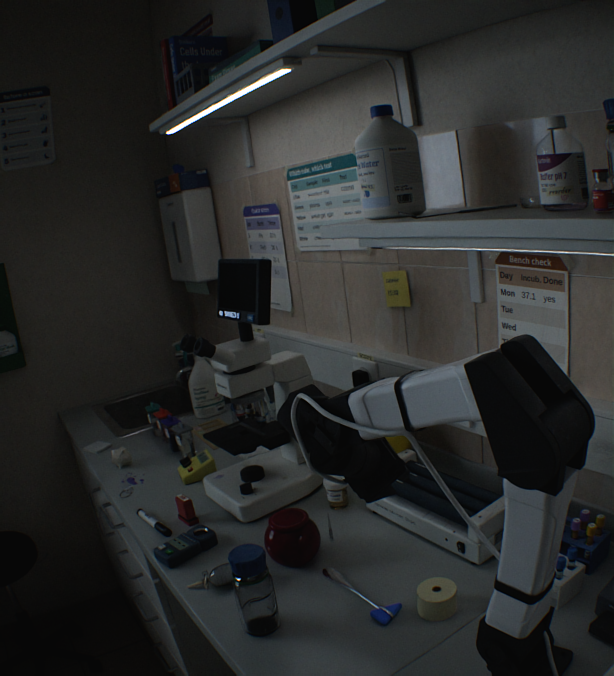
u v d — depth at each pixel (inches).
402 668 27.02
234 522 44.76
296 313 61.72
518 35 30.64
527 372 20.04
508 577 20.83
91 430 69.82
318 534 37.98
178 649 52.51
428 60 37.52
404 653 28.09
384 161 33.87
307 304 59.36
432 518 37.83
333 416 25.18
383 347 50.45
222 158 68.09
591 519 34.52
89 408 78.89
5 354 70.83
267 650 29.86
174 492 51.06
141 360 85.53
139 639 77.93
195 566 39.17
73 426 72.09
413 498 39.25
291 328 63.45
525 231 23.92
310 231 55.25
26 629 68.02
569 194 25.30
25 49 68.25
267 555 39.66
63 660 72.47
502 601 21.21
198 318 86.98
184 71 50.83
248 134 60.85
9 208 71.55
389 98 42.00
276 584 36.15
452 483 39.79
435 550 37.22
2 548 66.67
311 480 47.24
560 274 33.11
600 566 31.29
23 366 72.14
